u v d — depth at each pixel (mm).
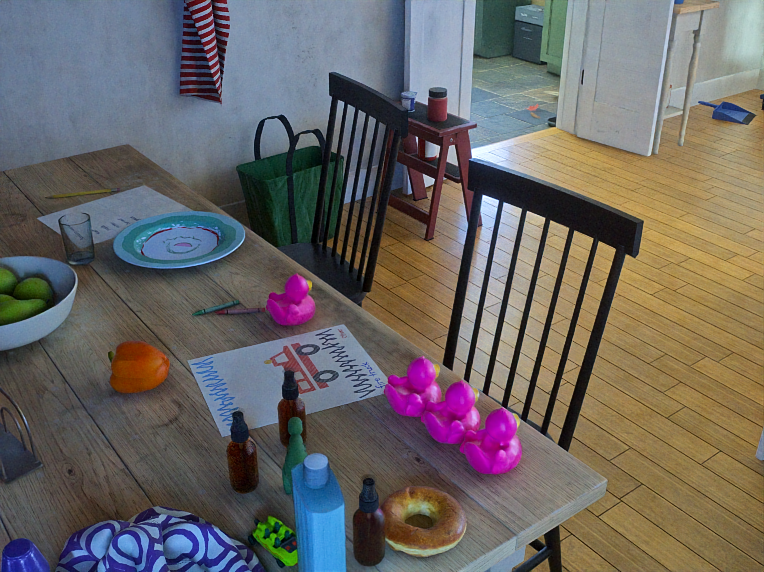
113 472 1144
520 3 7005
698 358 2761
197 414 1259
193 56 3117
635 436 2407
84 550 981
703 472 2270
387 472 1148
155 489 1115
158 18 3033
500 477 1140
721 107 5218
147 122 3165
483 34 6893
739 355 2780
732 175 4225
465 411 1193
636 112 4381
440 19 3710
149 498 1102
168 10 3044
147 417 1252
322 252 2431
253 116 3432
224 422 1241
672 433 2418
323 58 3525
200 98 3246
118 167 2167
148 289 1597
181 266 1628
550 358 2761
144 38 3031
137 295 1577
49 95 2905
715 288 3182
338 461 1168
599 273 3286
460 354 2781
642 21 4192
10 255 1722
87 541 979
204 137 3335
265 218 3309
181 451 1184
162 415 1256
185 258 1694
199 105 3268
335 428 1232
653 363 2736
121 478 1134
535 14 6727
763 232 3628
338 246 3487
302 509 868
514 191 1664
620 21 4280
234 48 3262
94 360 1384
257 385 1324
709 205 3884
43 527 1051
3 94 2810
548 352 2793
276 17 3319
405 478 1138
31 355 1396
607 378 2661
